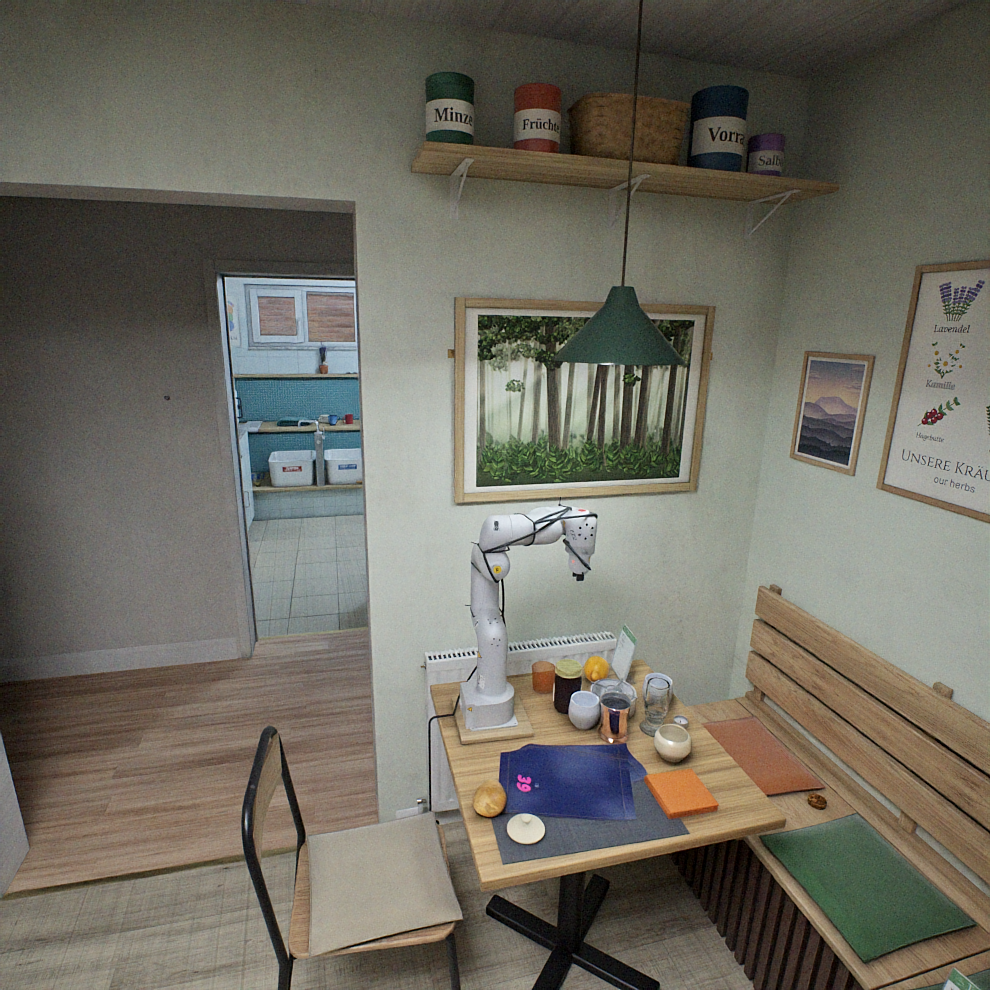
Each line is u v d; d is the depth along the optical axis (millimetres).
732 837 1317
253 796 1255
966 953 1332
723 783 1449
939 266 1497
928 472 1564
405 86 1596
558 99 1538
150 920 1846
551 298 1845
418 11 1520
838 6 1435
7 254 2594
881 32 1552
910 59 1544
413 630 2019
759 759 1900
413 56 1582
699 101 1655
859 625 1808
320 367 6450
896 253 1623
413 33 1568
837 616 1889
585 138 1582
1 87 1381
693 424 2070
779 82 1848
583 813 1344
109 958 1726
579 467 2003
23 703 2882
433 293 1754
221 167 1538
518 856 1235
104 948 1754
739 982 1704
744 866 1698
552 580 2104
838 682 1836
